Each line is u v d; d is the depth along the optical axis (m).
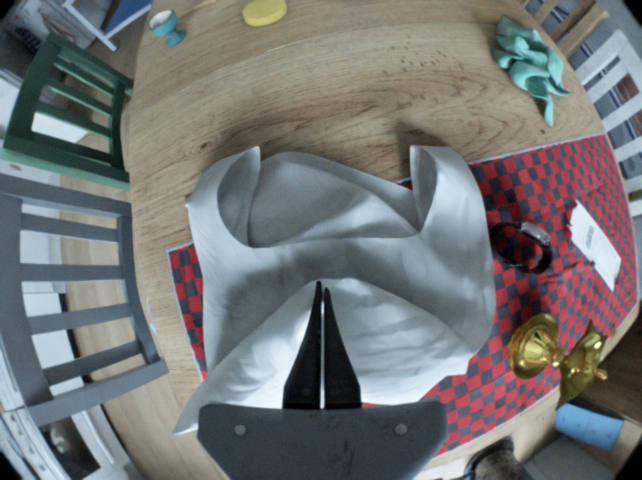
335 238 0.230
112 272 0.460
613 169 0.237
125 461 0.910
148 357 0.465
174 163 0.304
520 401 0.229
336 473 0.083
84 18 0.814
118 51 1.339
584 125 0.252
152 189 0.305
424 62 0.286
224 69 0.313
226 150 0.298
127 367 1.065
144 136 0.316
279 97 0.299
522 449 0.802
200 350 0.277
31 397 0.149
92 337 1.107
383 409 0.109
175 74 0.323
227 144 0.299
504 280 0.251
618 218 0.230
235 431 0.100
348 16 0.305
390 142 0.280
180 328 0.283
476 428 0.233
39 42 0.790
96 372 1.086
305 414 0.109
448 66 0.283
